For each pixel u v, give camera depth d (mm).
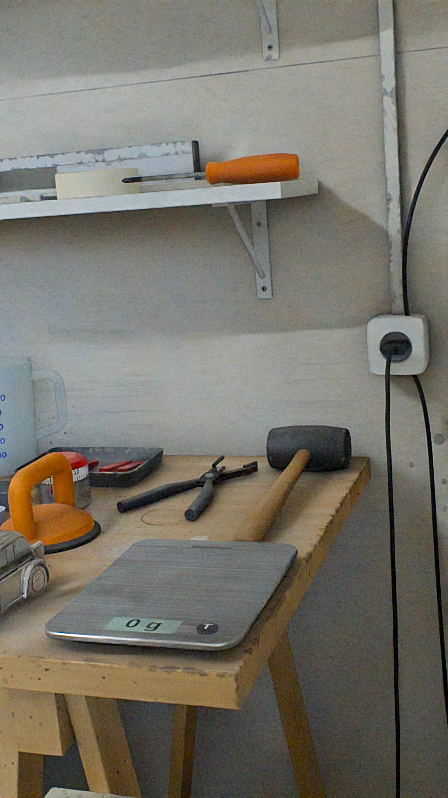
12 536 891
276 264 1293
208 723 1479
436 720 1367
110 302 1377
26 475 1033
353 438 1314
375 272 1257
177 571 909
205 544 973
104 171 1147
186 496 1192
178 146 1253
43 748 841
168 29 1268
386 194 1231
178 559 939
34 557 923
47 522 1053
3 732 869
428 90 1190
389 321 1220
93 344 1399
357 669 1386
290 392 1326
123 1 1278
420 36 1179
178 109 1287
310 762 1354
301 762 1337
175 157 1257
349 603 1368
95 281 1377
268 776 1468
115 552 1021
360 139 1226
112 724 871
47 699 828
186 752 1404
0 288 1424
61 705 836
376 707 1390
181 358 1363
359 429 1309
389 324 1221
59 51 1319
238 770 1482
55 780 1590
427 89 1190
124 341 1383
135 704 1511
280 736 1447
